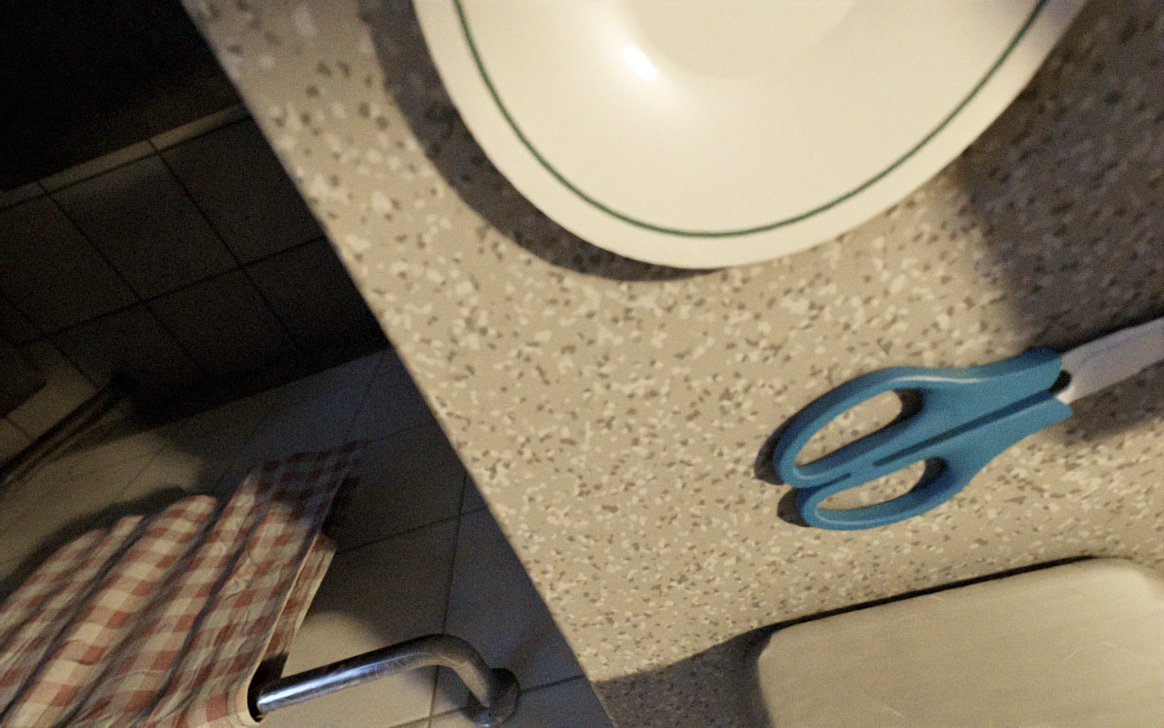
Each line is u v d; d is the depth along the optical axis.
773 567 0.197
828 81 0.109
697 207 0.118
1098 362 0.153
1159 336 0.149
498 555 0.518
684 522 0.183
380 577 0.548
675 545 0.188
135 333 1.097
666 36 0.106
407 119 0.116
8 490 0.888
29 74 0.873
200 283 1.052
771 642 0.206
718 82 0.110
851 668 0.187
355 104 0.114
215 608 0.452
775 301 0.143
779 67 0.110
